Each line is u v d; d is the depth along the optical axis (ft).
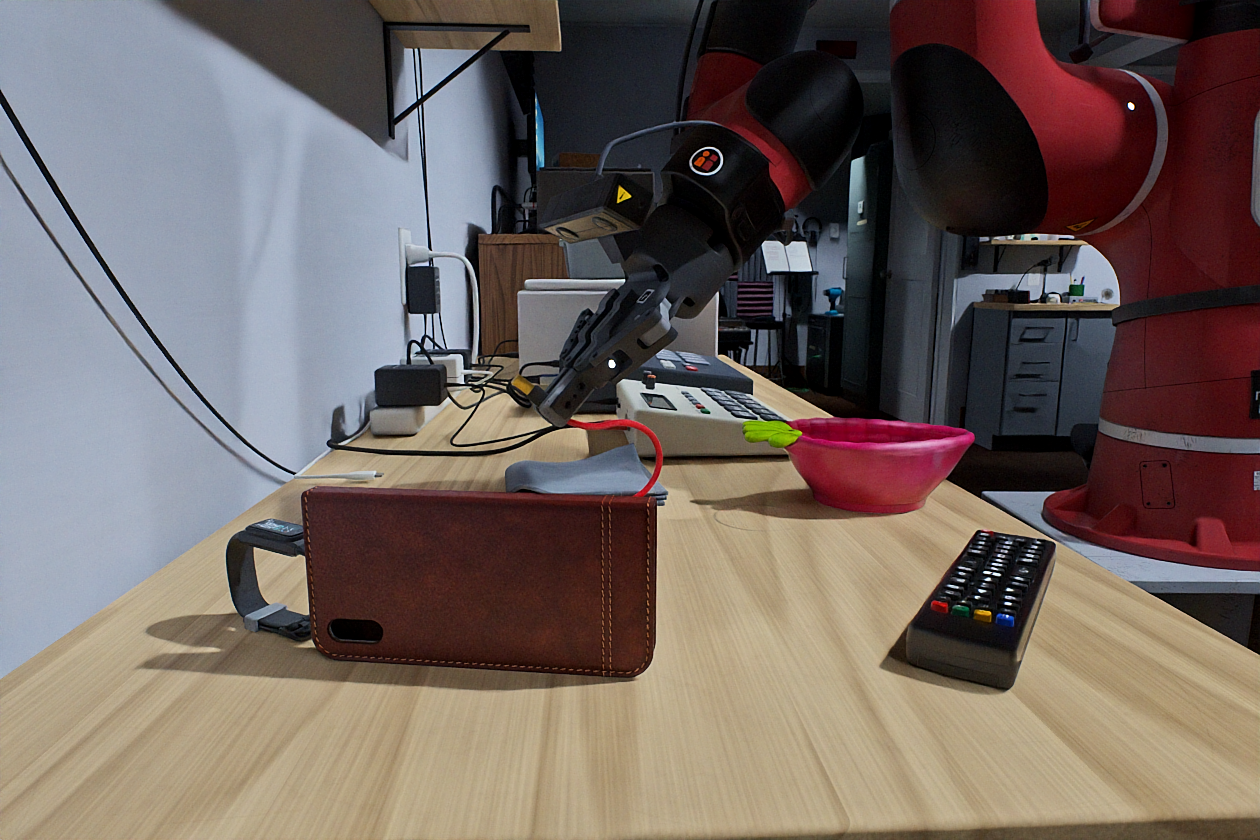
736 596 1.456
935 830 0.853
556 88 14.085
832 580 1.534
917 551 1.698
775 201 1.911
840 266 22.458
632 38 14.010
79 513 1.425
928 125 2.000
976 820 0.858
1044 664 1.201
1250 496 2.016
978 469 13.069
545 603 1.150
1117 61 13.644
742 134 1.897
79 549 1.424
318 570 1.184
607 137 14.281
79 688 1.127
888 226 18.169
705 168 1.780
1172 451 2.069
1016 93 1.917
